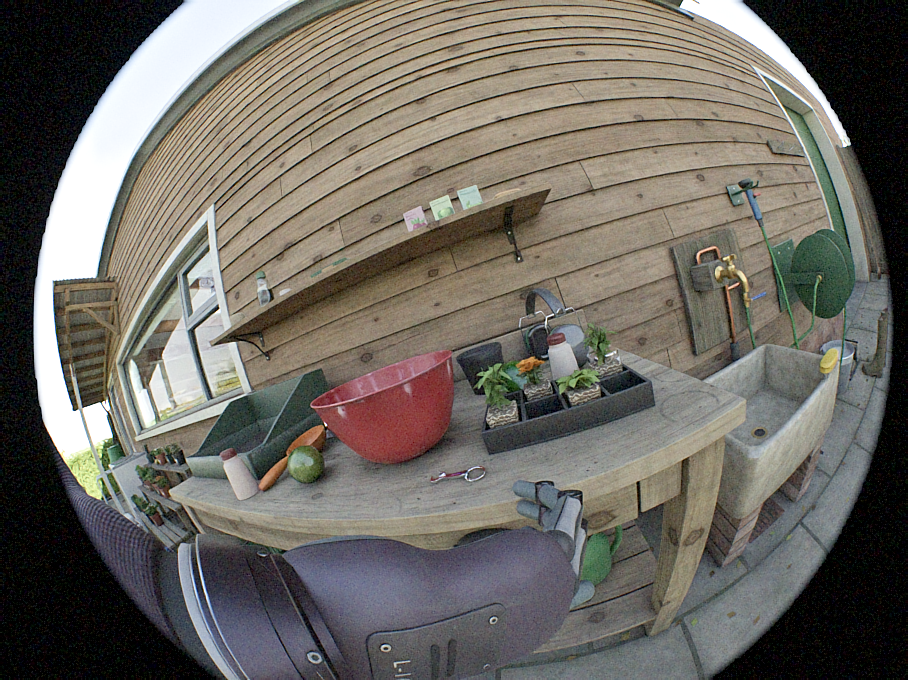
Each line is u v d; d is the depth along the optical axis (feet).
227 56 2.476
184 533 2.299
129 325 4.111
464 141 2.609
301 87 2.745
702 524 0.777
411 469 1.230
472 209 2.036
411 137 2.666
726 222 2.251
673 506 0.900
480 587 0.166
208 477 1.616
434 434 1.305
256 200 3.017
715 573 1.145
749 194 1.865
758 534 1.114
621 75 2.191
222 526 1.311
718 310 2.324
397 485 1.109
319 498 1.119
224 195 3.111
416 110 2.619
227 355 18.629
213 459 1.545
